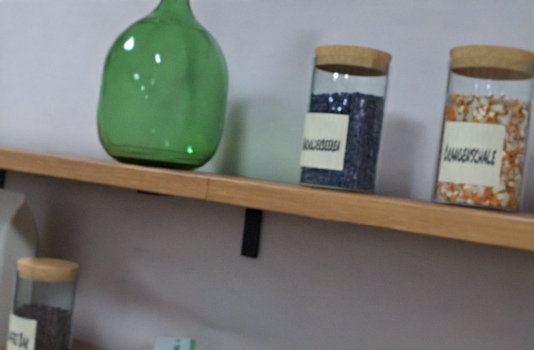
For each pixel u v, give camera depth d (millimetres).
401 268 999
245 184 814
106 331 1320
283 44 1135
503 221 647
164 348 1079
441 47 985
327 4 1093
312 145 861
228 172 1181
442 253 966
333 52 854
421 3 1005
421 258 983
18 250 1260
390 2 1033
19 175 1495
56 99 1441
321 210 756
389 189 1016
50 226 1428
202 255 1202
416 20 1008
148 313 1263
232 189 824
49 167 1011
